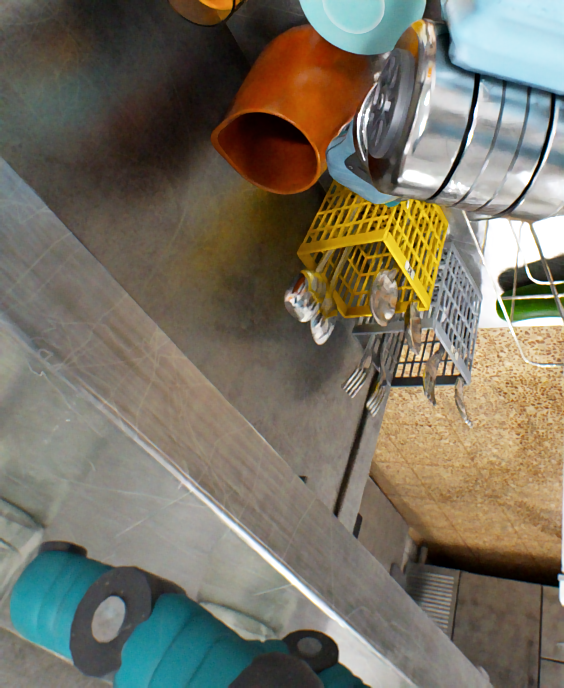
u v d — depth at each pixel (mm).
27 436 190
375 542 3283
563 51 173
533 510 3086
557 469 2749
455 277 721
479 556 3699
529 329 2162
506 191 199
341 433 700
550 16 162
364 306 667
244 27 620
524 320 739
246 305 590
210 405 193
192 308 526
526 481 2906
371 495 3330
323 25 488
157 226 507
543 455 2703
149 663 85
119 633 89
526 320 794
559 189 199
